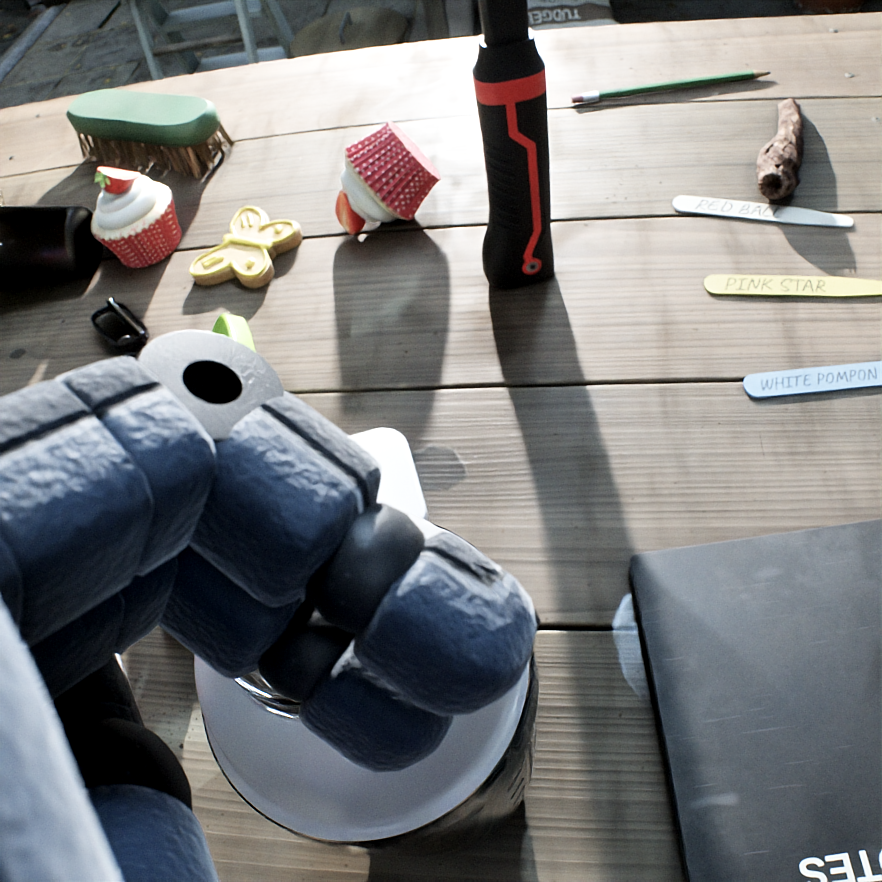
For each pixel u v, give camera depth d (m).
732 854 0.279
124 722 0.083
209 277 0.529
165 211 0.541
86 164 0.673
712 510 0.378
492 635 0.075
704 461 0.395
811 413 0.401
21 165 0.698
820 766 0.291
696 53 0.625
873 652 0.313
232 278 0.536
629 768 0.315
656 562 0.354
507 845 0.305
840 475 0.377
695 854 0.281
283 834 0.320
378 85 0.665
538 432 0.421
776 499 0.376
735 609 0.335
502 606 0.078
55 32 2.943
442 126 0.608
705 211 0.501
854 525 0.348
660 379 0.430
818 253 0.468
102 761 0.075
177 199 0.609
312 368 0.474
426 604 0.074
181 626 0.089
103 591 0.070
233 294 0.527
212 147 0.635
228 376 0.088
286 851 0.315
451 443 0.425
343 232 0.547
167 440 0.069
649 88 0.591
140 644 0.383
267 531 0.073
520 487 0.403
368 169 0.492
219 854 0.318
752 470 0.387
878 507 0.364
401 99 0.644
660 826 0.300
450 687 0.076
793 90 0.575
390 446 0.414
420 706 0.080
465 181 0.560
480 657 0.073
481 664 0.073
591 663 0.344
